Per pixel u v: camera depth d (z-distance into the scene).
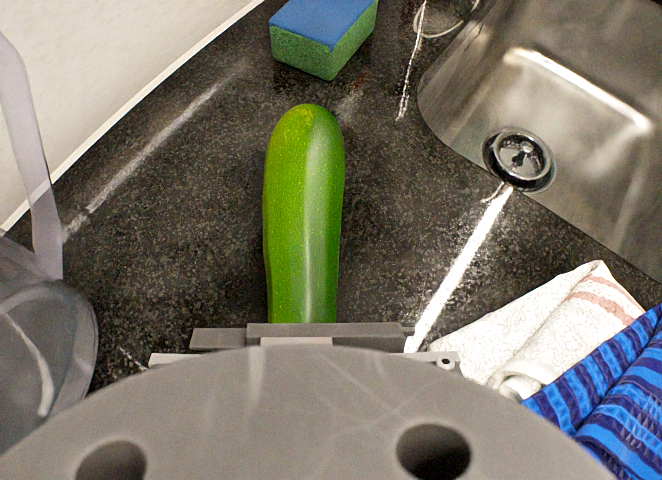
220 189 0.302
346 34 0.319
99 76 0.286
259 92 0.339
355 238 0.291
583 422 0.209
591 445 0.194
